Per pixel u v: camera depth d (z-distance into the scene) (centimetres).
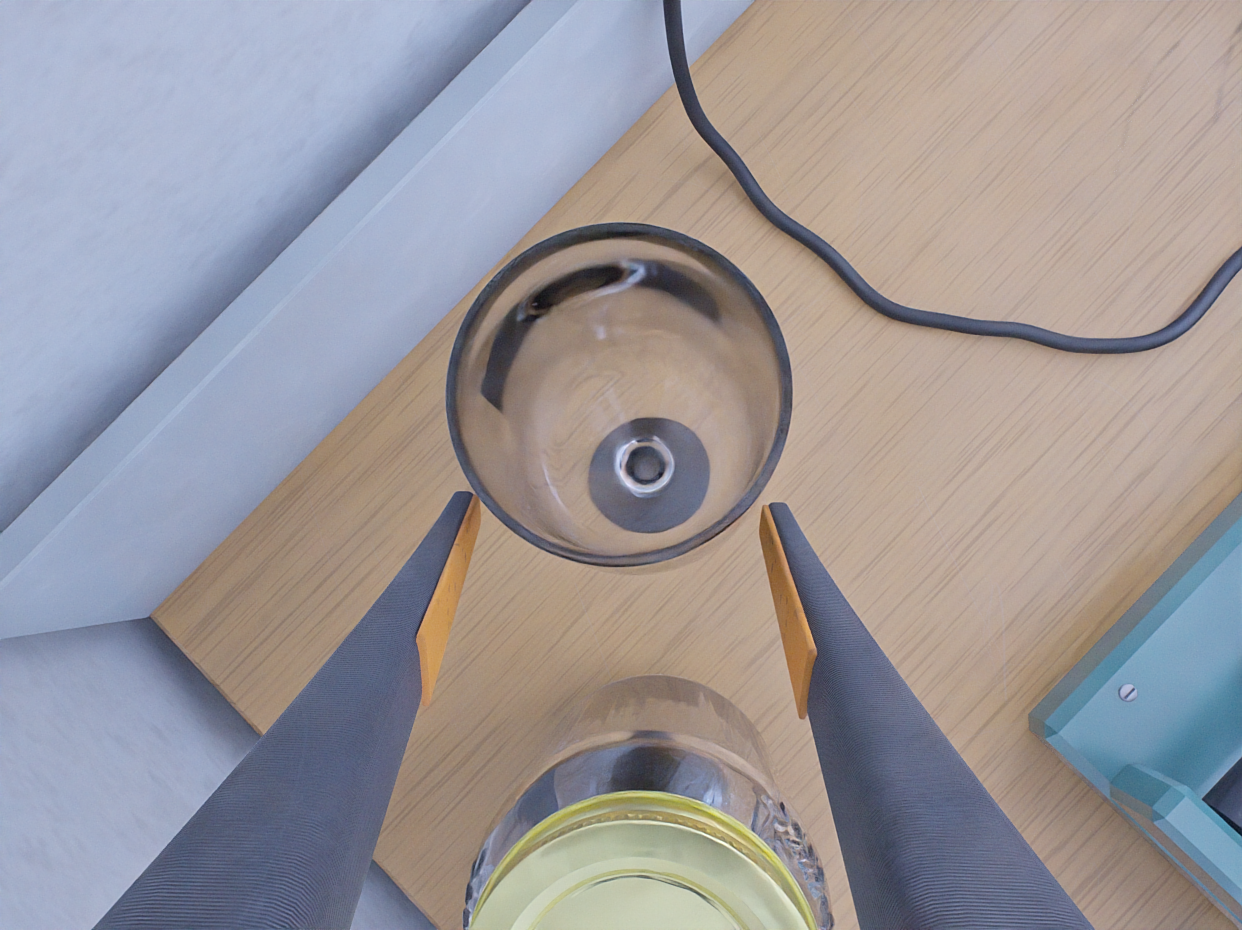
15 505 28.7
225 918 7.4
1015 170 34.7
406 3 25.2
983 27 35.3
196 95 21.9
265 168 25.8
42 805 26.6
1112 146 34.5
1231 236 33.9
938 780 9.2
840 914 32.5
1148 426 33.4
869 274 34.6
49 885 24.6
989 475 33.6
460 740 34.0
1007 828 8.7
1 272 21.4
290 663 34.7
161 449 26.5
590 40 28.0
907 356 34.3
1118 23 34.9
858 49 35.5
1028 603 33.1
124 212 22.9
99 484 25.5
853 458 34.0
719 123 35.6
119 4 18.6
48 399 26.1
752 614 33.7
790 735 33.2
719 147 33.9
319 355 29.7
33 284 22.4
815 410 34.3
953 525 33.5
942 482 33.7
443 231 29.9
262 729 34.5
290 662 34.7
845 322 34.5
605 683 33.8
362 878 9.3
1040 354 33.9
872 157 35.1
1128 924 31.9
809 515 33.9
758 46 35.8
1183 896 31.8
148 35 19.6
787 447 34.2
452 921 33.4
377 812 9.8
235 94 22.8
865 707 10.3
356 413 35.5
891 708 10.3
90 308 24.6
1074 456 33.5
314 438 34.6
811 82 35.5
